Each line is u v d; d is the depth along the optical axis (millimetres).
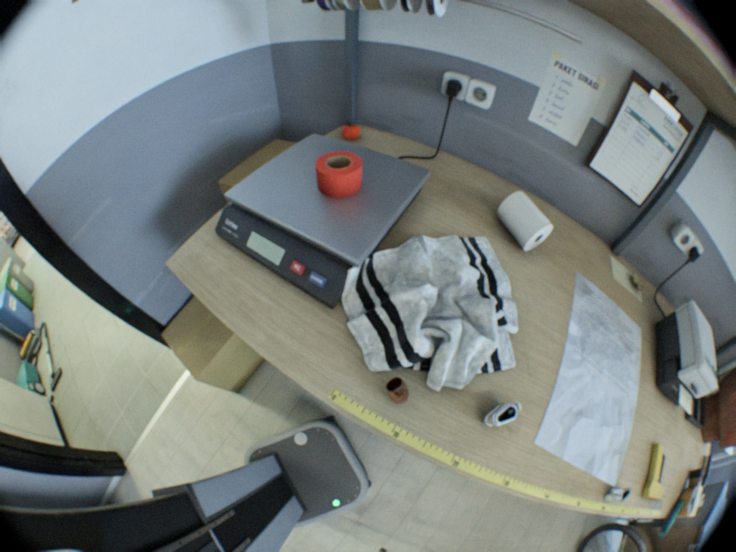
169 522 171
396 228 488
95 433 783
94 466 508
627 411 264
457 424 299
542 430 280
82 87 202
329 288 373
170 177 631
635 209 387
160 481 757
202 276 417
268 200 422
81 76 178
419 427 299
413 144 685
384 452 983
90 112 269
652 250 399
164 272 779
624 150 309
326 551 685
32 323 1011
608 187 420
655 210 314
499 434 286
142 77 345
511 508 761
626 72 182
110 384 994
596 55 211
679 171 198
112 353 1107
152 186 584
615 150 329
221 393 1088
